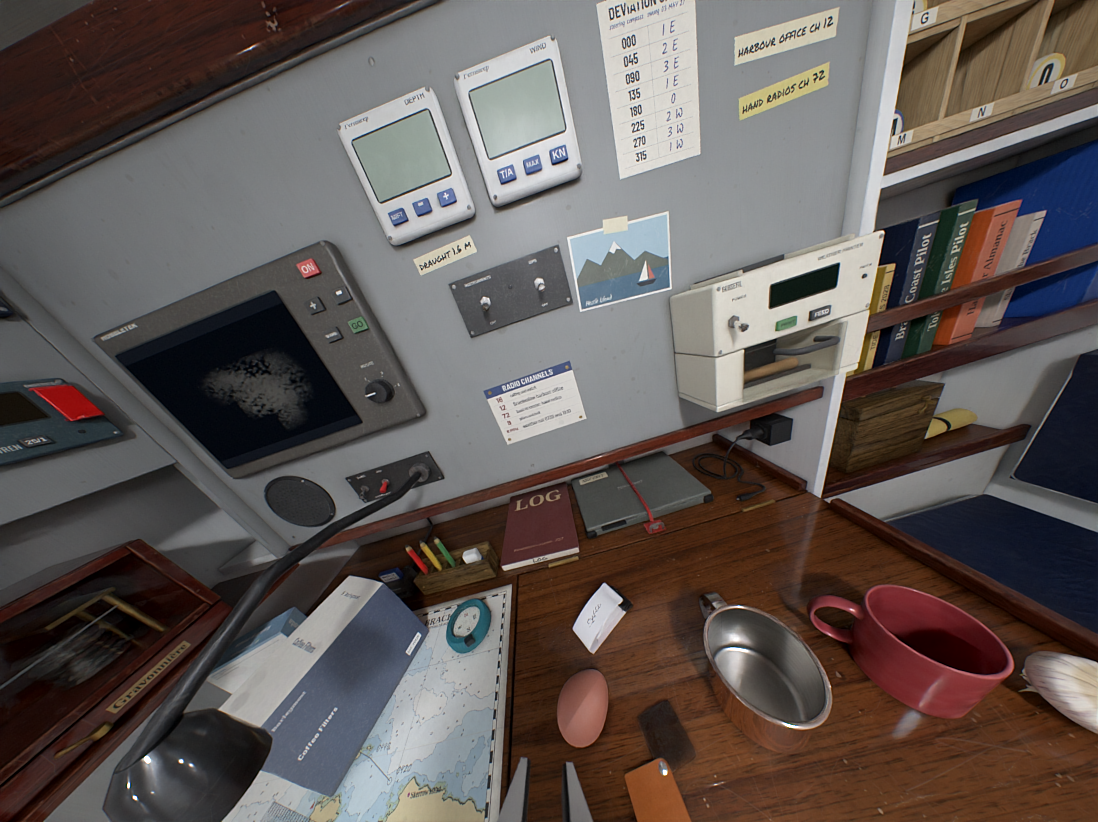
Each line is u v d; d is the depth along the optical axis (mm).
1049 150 471
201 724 143
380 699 373
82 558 311
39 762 227
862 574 343
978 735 212
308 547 222
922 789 200
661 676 316
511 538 606
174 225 274
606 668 341
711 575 408
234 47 213
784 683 277
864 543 376
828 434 426
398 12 222
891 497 671
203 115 241
